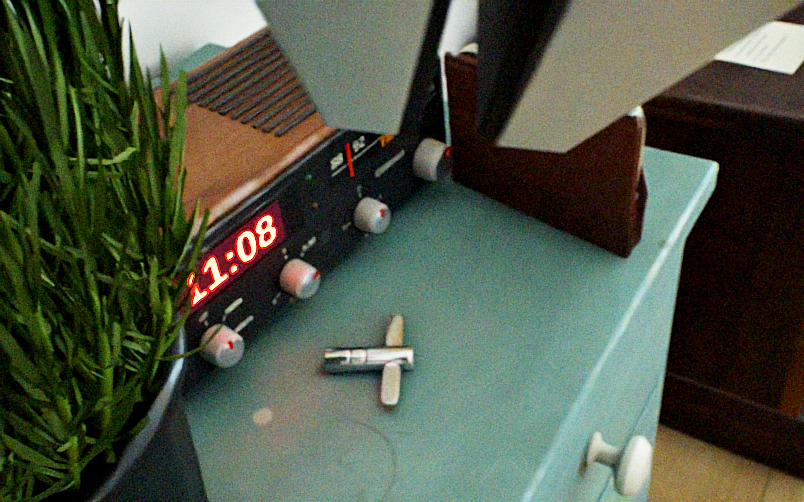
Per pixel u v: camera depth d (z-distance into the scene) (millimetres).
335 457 400
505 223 512
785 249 1083
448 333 450
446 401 417
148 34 686
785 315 1144
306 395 428
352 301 474
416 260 495
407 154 505
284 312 473
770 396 1243
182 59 723
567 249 490
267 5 64
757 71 1018
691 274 1181
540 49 69
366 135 466
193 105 473
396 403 411
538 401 412
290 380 436
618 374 513
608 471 582
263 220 422
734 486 1284
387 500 380
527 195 505
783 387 1221
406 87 73
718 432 1313
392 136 486
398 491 383
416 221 521
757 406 1267
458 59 484
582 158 459
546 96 73
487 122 80
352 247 494
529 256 488
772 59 1032
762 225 1078
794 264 1090
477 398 417
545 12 67
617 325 444
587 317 450
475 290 472
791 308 1132
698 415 1313
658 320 574
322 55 70
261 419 420
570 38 66
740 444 1304
